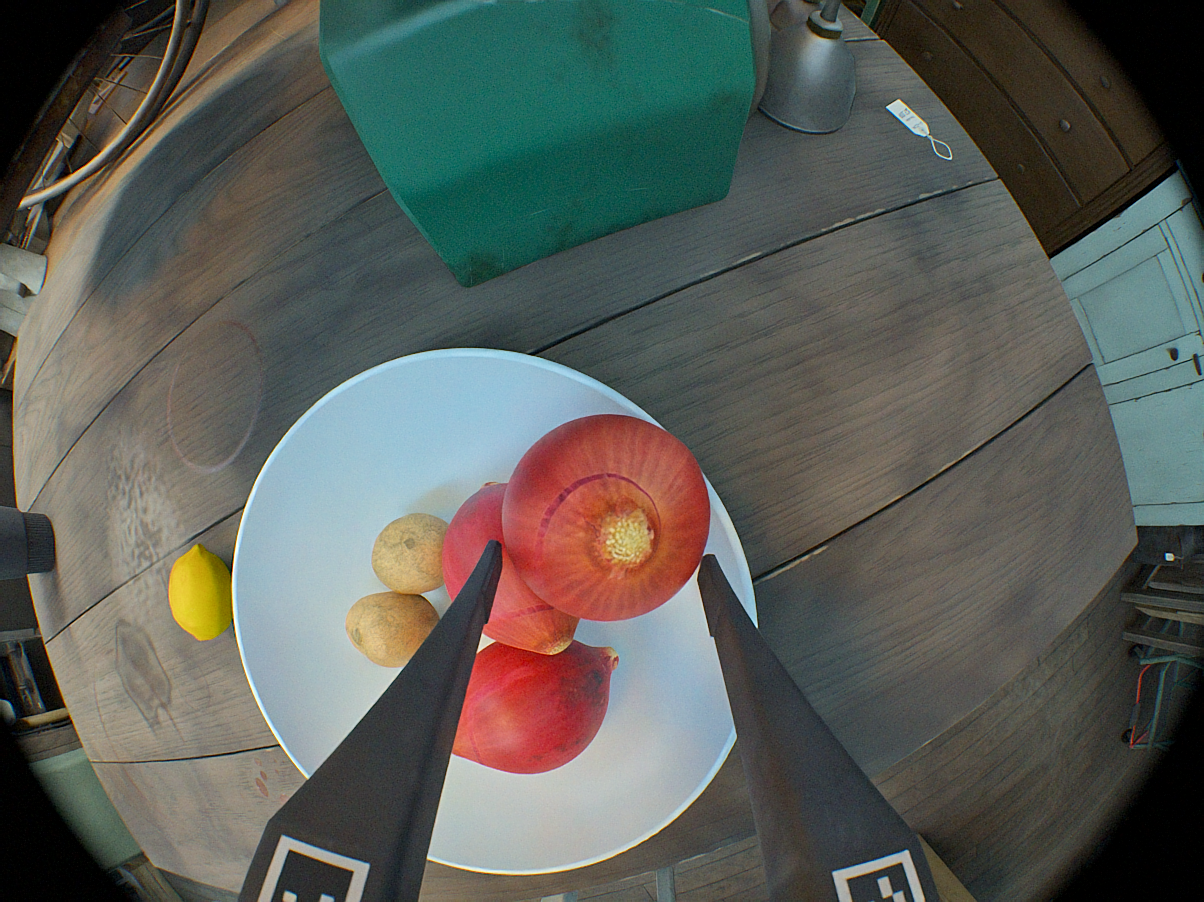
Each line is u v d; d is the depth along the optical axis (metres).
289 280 0.310
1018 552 0.251
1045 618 0.242
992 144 0.881
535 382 0.204
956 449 0.263
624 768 0.206
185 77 0.419
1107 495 0.245
